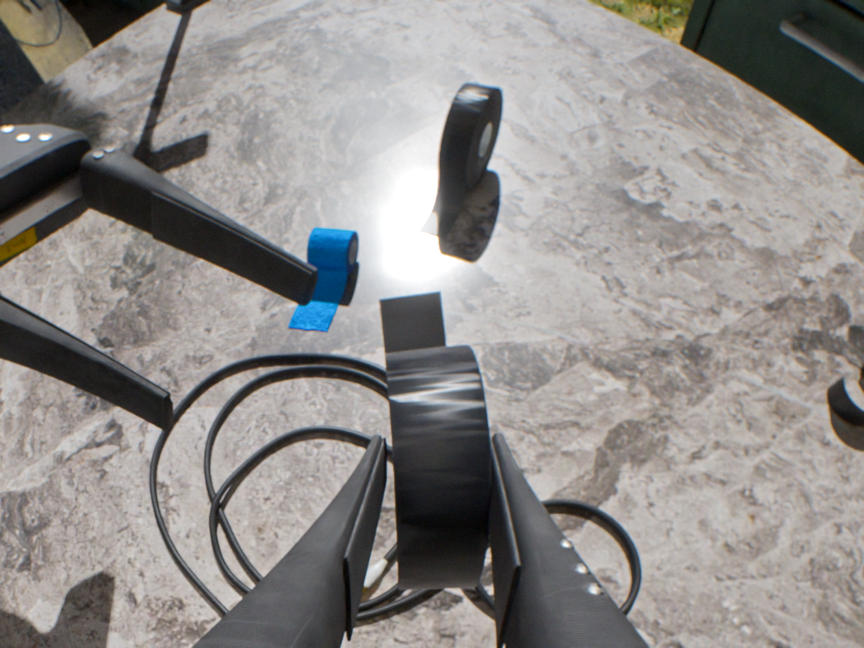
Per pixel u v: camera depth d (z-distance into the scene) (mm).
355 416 366
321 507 371
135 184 174
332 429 366
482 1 337
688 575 282
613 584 299
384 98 371
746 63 279
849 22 170
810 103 258
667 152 282
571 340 313
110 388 160
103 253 463
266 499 386
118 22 1653
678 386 286
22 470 470
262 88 418
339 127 385
